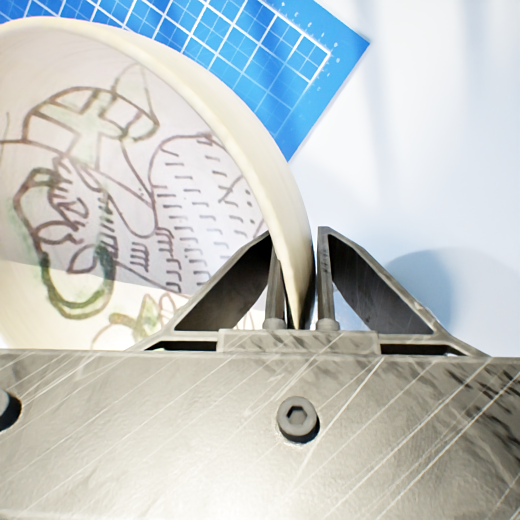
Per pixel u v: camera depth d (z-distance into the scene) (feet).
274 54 1.175
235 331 0.213
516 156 1.196
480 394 0.173
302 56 1.167
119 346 0.640
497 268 1.318
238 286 0.383
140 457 0.169
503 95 1.146
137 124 0.540
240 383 0.184
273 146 0.383
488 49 1.112
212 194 0.561
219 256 0.594
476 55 1.121
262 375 0.186
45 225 0.617
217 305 0.367
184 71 0.341
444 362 0.183
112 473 0.166
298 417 0.169
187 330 0.345
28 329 0.602
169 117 0.513
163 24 1.184
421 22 1.110
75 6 1.197
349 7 1.119
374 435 0.167
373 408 0.173
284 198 0.358
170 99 0.486
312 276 0.398
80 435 0.176
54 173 0.590
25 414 0.183
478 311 1.377
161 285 0.646
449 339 0.303
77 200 0.617
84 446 0.173
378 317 0.374
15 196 0.583
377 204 1.295
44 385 0.191
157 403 0.182
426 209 1.282
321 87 1.189
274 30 1.153
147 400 0.183
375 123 1.213
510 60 1.115
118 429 0.176
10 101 0.496
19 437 0.178
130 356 0.196
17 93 0.489
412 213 1.291
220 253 0.591
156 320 0.646
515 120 1.164
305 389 0.180
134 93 0.499
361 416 0.172
